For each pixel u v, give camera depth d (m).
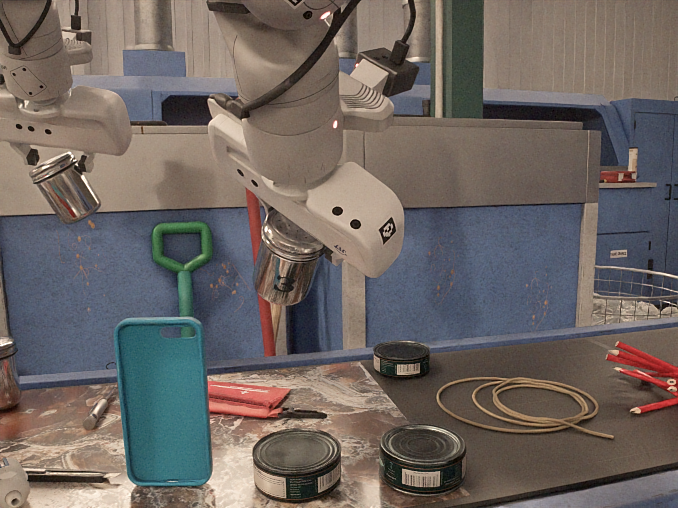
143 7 3.347
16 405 0.690
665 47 6.633
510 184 1.202
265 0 0.253
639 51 6.518
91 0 4.688
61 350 1.215
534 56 6.074
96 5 4.706
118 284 1.233
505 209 1.220
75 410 0.677
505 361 0.841
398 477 0.493
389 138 1.102
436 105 1.904
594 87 6.377
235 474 0.529
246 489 0.502
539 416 0.646
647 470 0.521
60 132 0.671
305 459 0.500
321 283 1.363
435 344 0.920
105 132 0.673
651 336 0.948
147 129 1.222
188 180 1.236
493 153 1.178
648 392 0.705
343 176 0.429
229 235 1.293
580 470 0.523
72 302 1.208
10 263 1.158
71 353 1.222
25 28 0.549
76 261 1.199
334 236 0.452
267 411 0.655
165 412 0.504
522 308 1.272
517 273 1.254
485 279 1.230
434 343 0.926
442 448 0.515
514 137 1.188
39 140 0.680
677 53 6.705
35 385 0.765
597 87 6.388
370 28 5.467
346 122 0.422
